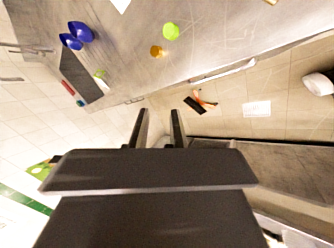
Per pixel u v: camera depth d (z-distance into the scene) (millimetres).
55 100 862
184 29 223
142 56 316
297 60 674
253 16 167
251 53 193
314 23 144
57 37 491
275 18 158
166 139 1658
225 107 1101
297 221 466
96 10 303
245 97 951
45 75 831
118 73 418
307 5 139
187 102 1050
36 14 465
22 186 706
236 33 188
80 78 818
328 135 815
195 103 1011
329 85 557
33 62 776
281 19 156
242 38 188
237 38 191
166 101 1488
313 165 679
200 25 206
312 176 621
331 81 577
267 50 181
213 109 1186
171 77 308
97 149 51
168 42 255
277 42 170
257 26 171
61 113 883
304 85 723
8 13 431
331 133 799
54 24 443
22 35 543
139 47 303
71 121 928
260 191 618
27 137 739
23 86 744
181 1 200
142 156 51
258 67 788
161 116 1754
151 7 230
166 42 257
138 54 319
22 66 748
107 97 595
